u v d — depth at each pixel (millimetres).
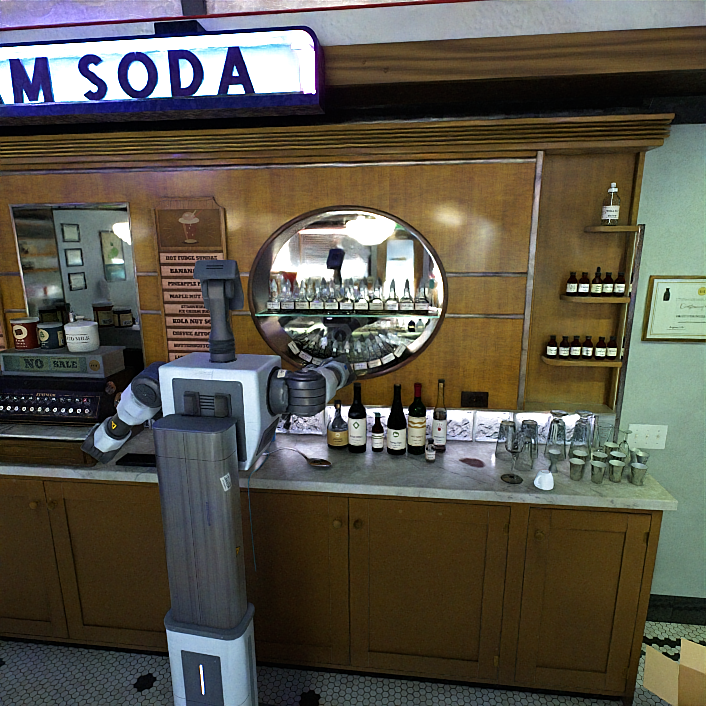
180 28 1601
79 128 2132
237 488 1128
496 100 1887
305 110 1643
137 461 1940
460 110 1930
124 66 1628
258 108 1615
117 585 2047
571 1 1546
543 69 1592
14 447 1926
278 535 1897
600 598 1796
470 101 1899
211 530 1098
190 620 1171
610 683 1865
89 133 2130
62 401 1968
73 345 2006
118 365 2102
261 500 1861
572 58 1575
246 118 2032
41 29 1757
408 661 1952
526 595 1820
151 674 2095
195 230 2043
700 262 1979
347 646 1970
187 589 1151
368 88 1734
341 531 1851
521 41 1581
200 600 1151
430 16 1602
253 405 1133
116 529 1981
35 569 2079
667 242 1977
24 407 1976
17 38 1774
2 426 1996
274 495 1850
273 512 1876
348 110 1964
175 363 1191
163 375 1164
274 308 2106
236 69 1588
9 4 1807
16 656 2191
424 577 1863
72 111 1671
